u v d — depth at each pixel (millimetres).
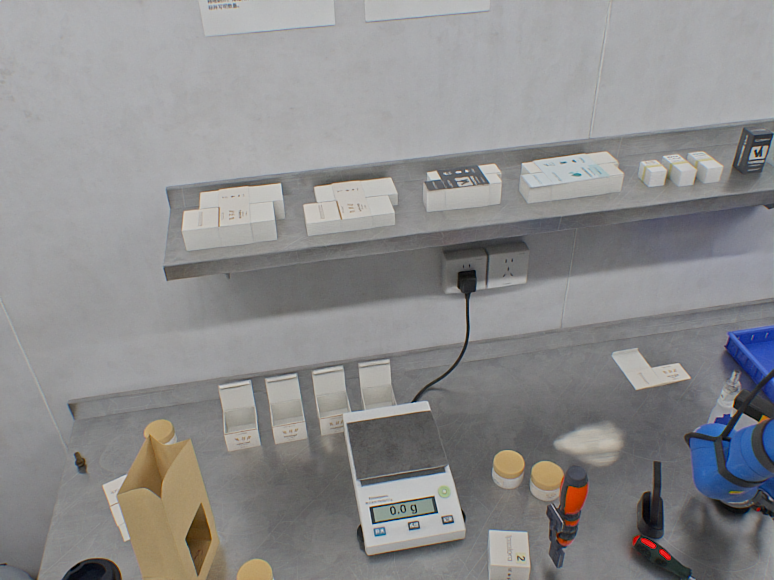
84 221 1284
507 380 1567
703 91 1345
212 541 1230
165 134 1215
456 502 1255
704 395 1508
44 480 1644
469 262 1443
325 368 1454
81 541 1280
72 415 1513
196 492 1144
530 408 1497
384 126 1276
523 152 1339
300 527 1285
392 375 1594
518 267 1472
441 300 1534
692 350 1622
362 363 1464
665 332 1676
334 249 1172
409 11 1163
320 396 1480
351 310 1507
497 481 1336
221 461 1415
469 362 1619
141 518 1063
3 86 1125
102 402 1506
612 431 1438
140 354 1480
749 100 1374
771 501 1218
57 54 1111
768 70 1343
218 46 1145
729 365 1578
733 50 1306
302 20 1142
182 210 1277
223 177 1280
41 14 1074
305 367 1553
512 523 1275
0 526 1708
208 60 1155
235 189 1251
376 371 1478
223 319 1464
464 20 1189
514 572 1160
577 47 1251
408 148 1309
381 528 1223
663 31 1261
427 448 1320
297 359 1561
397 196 1251
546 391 1536
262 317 1478
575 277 1560
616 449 1400
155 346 1475
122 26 1103
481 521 1280
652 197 1248
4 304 1356
